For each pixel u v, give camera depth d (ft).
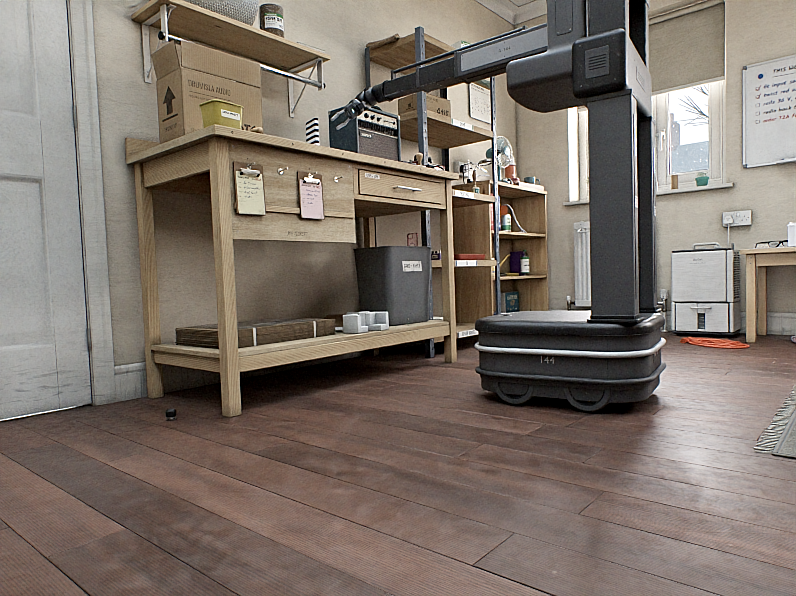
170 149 6.119
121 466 4.336
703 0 11.650
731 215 11.177
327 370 8.516
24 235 6.062
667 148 12.592
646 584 2.467
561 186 13.576
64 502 3.652
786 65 10.527
